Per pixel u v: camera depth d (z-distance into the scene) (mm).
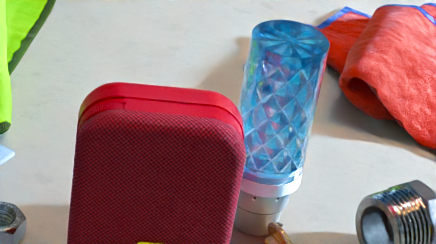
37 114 556
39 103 565
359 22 679
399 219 472
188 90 433
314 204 525
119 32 637
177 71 609
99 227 435
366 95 586
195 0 683
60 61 602
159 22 653
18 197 499
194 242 440
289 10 688
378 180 548
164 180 424
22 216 472
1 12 593
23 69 590
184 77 605
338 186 540
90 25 639
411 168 561
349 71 578
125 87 429
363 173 552
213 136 415
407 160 567
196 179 424
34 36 618
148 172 421
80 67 599
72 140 542
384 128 589
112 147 415
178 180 424
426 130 580
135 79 597
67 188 510
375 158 564
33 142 536
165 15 661
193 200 429
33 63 596
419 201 480
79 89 581
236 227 499
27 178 512
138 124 412
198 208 431
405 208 477
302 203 524
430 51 623
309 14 688
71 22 639
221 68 618
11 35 615
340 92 614
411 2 723
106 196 427
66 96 574
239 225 497
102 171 421
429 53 619
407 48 609
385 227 500
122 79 595
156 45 630
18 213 473
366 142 576
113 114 413
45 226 485
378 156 566
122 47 623
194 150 417
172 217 433
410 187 486
